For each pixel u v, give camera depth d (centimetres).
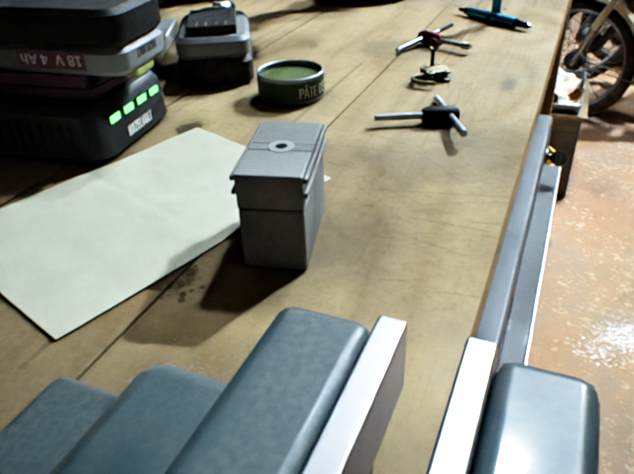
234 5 83.7
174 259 34.0
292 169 30.4
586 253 197.9
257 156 31.8
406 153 44.9
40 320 29.9
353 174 42.3
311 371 14.0
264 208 31.0
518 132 47.4
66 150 44.3
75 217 38.3
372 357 14.0
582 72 239.1
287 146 32.7
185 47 56.6
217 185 41.5
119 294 31.5
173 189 41.2
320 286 31.7
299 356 14.4
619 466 130.7
